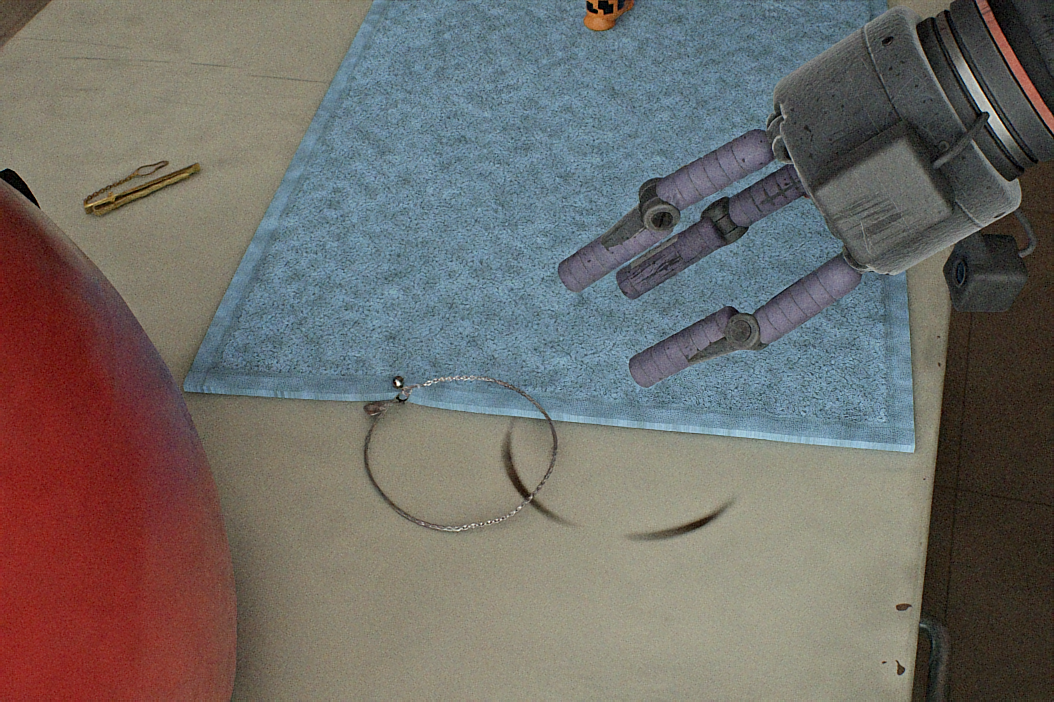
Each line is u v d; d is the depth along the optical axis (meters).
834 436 0.574
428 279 0.658
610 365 0.610
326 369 0.615
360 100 0.774
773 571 0.530
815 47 0.798
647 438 0.583
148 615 0.356
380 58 0.806
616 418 0.586
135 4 0.875
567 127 0.747
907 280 0.651
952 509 1.683
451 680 0.499
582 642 0.509
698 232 0.556
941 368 0.610
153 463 0.370
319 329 0.635
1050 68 0.441
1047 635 1.544
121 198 0.718
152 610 0.358
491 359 0.616
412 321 0.637
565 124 0.750
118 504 0.350
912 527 0.543
